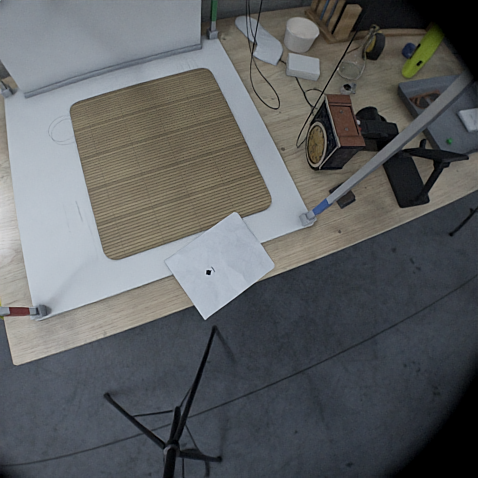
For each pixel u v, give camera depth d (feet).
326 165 1.814
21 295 1.736
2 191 1.939
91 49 1.995
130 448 3.620
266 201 1.909
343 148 1.595
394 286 4.372
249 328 4.144
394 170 2.035
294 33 2.445
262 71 2.313
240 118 2.116
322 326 4.174
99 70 2.178
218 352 4.037
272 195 1.939
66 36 1.824
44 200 1.885
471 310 4.266
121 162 1.966
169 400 3.830
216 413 3.795
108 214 1.853
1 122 2.112
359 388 3.914
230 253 1.811
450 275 4.443
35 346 1.650
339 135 1.595
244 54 2.366
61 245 1.799
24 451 3.517
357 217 1.953
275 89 2.259
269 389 3.903
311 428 3.748
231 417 3.783
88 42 1.933
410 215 1.971
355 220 1.946
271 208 1.911
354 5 2.101
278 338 4.112
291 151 2.090
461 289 4.374
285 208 1.914
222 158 1.996
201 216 1.866
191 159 1.987
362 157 2.098
